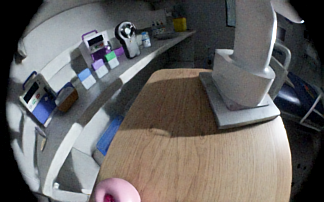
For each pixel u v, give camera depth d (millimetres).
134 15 716
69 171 207
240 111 146
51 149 108
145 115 202
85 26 367
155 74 324
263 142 106
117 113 917
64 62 322
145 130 176
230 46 1712
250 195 57
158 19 1094
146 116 200
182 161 127
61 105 181
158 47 456
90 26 403
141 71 1125
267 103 134
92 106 206
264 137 111
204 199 80
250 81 112
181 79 274
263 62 92
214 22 1464
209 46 1961
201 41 1977
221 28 1497
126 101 1008
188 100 211
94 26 432
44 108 173
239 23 85
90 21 379
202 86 237
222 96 175
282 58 968
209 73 248
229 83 151
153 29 888
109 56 318
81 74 233
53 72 269
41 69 192
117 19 578
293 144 407
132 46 349
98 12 388
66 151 133
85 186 209
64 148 128
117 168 128
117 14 548
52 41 194
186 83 256
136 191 90
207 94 204
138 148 152
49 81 273
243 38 94
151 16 944
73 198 292
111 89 256
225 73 154
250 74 105
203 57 2276
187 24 1771
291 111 301
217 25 1487
